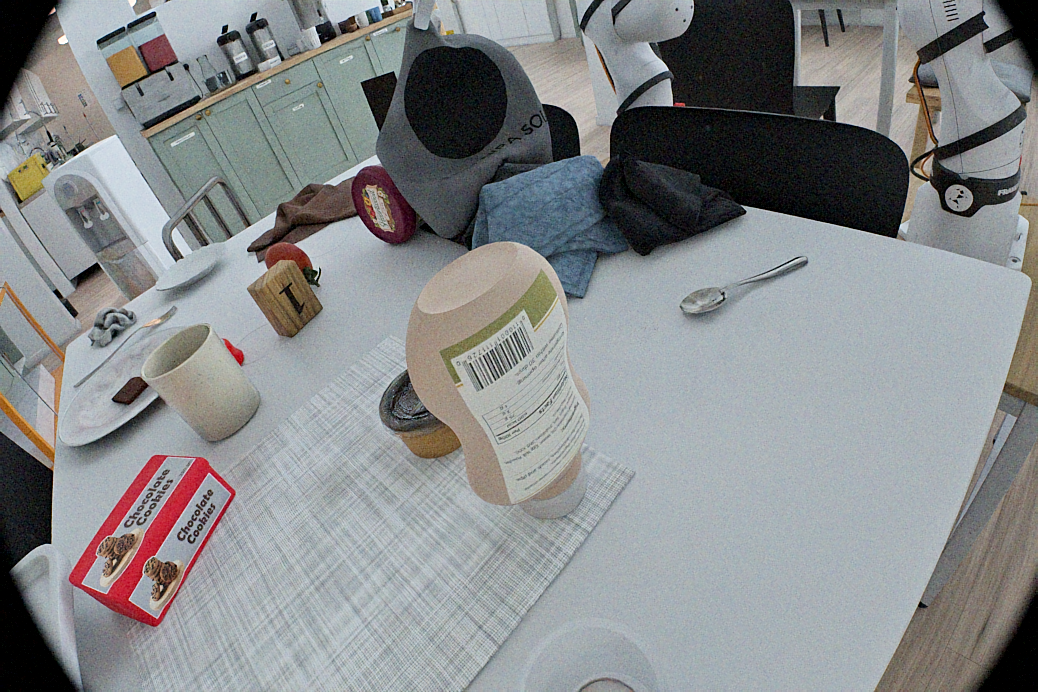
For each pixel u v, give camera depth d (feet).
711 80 4.497
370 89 3.056
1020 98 3.765
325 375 1.737
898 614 0.754
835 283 1.392
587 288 1.703
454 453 1.295
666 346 1.392
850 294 1.343
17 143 14.158
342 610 1.038
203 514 1.278
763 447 1.076
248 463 1.481
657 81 3.027
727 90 4.467
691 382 1.271
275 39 10.565
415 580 1.052
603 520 1.054
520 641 0.910
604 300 1.626
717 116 1.996
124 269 7.384
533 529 1.072
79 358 2.546
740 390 1.209
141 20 8.117
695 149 2.157
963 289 1.232
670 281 1.607
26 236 11.516
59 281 12.454
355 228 2.715
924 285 1.285
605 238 1.812
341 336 1.904
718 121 2.008
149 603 1.090
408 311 1.907
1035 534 2.618
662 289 1.588
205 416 1.539
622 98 3.182
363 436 1.437
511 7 19.330
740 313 1.410
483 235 1.877
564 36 18.836
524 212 1.757
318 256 2.565
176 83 9.061
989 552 2.686
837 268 1.437
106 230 7.317
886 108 4.734
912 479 0.917
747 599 0.855
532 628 0.923
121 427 1.864
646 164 1.962
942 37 1.652
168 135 8.985
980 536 2.781
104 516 1.482
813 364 1.203
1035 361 1.633
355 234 2.649
